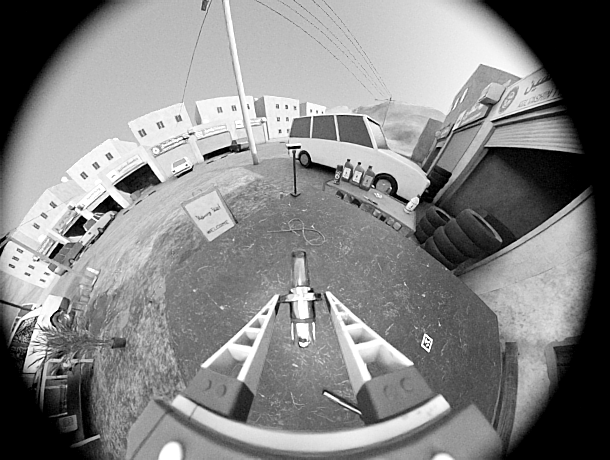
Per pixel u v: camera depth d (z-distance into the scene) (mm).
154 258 1455
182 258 1450
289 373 218
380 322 284
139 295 962
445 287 293
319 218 628
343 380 190
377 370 189
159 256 1483
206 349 245
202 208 1066
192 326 288
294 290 82
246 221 644
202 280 414
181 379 465
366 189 907
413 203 621
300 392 179
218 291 386
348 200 1128
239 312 340
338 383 187
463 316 184
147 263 1375
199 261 477
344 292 371
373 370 192
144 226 2314
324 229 572
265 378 207
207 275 430
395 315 287
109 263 1319
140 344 543
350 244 505
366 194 866
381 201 799
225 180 3543
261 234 571
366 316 307
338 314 60
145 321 751
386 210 718
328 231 562
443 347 155
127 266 1300
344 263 446
